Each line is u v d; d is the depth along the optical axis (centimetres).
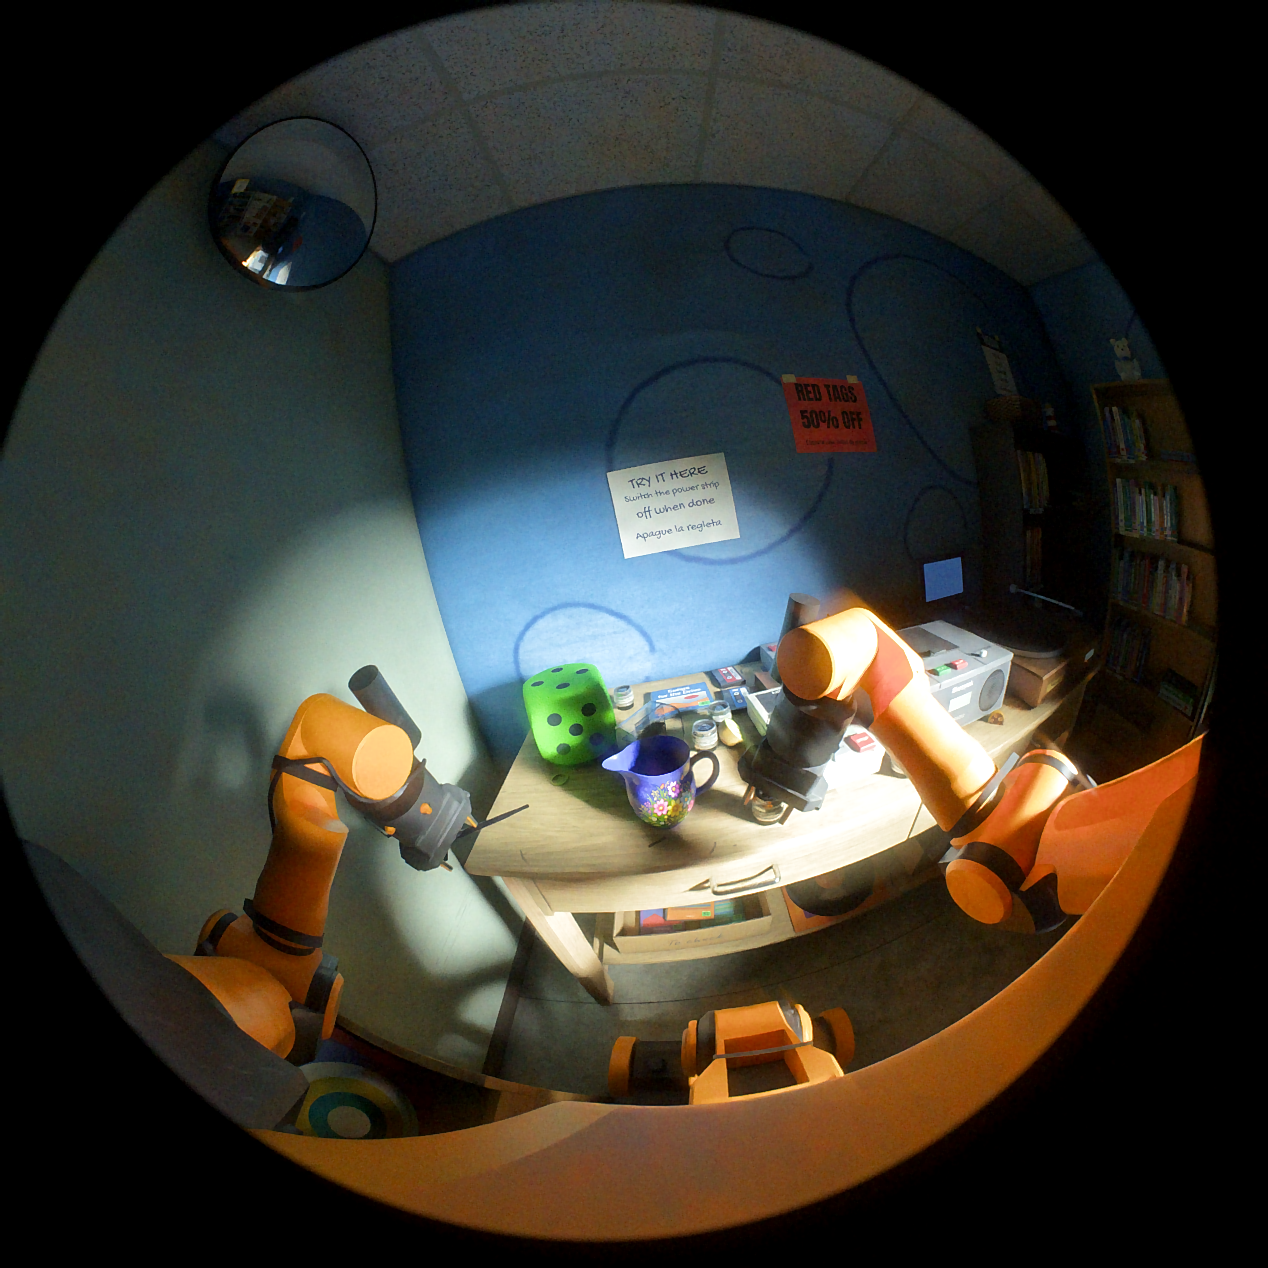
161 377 14.9
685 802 43.2
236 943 9.4
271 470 42.6
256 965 8.9
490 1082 14.6
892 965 46.1
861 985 45.7
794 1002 50.9
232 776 29.0
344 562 62.2
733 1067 18.3
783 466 79.2
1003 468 55.4
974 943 32.7
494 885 87.5
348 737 22.2
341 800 48.6
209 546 30.7
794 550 84.5
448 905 65.1
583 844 46.3
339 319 53.5
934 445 69.8
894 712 22.2
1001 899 7.3
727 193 53.4
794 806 34.9
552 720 63.5
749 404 75.9
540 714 62.8
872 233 48.0
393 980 38.2
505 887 92.8
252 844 27.8
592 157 42.1
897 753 21.8
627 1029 56.8
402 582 82.2
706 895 45.2
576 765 66.7
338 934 34.0
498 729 106.2
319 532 55.4
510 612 95.9
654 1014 60.7
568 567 91.3
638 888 45.5
